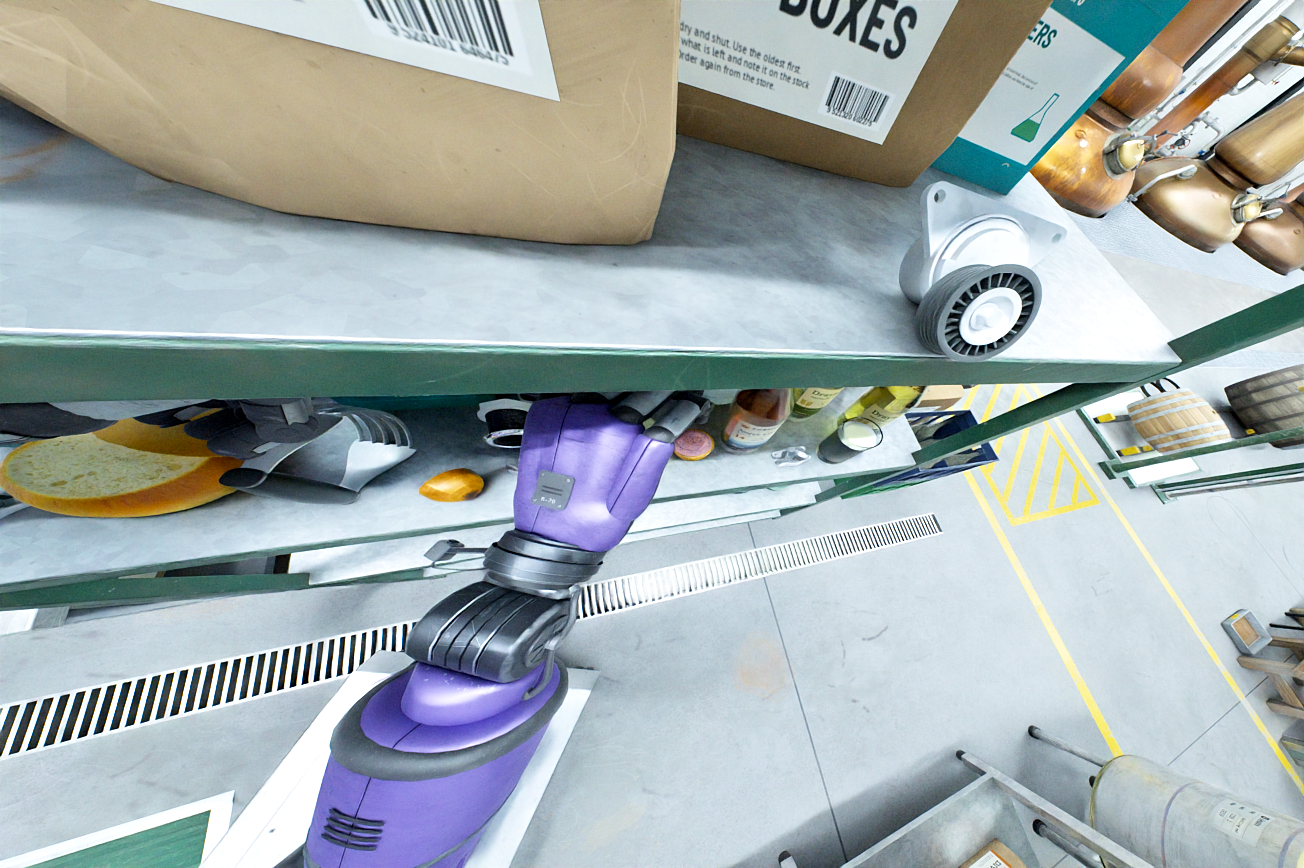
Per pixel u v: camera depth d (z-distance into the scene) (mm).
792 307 192
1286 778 1868
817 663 1374
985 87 237
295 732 905
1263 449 3618
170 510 333
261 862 662
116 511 309
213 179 115
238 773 852
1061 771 1498
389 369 129
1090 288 344
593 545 307
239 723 883
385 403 429
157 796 804
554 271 152
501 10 91
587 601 1224
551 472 296
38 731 797
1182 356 338
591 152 127
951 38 209
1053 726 1574
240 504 365
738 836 1087
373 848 236
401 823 238
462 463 445
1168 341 350
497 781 273
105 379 108
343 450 412
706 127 228
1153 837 1032
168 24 83
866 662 1435
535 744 303
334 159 113
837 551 1620
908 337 214
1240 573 2542
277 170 113
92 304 98
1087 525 2235
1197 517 2678
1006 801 1215
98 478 307
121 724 830
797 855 1112
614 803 1032
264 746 880
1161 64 4091
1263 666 2041
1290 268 8120
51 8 78
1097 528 2253
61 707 819
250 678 919
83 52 85
